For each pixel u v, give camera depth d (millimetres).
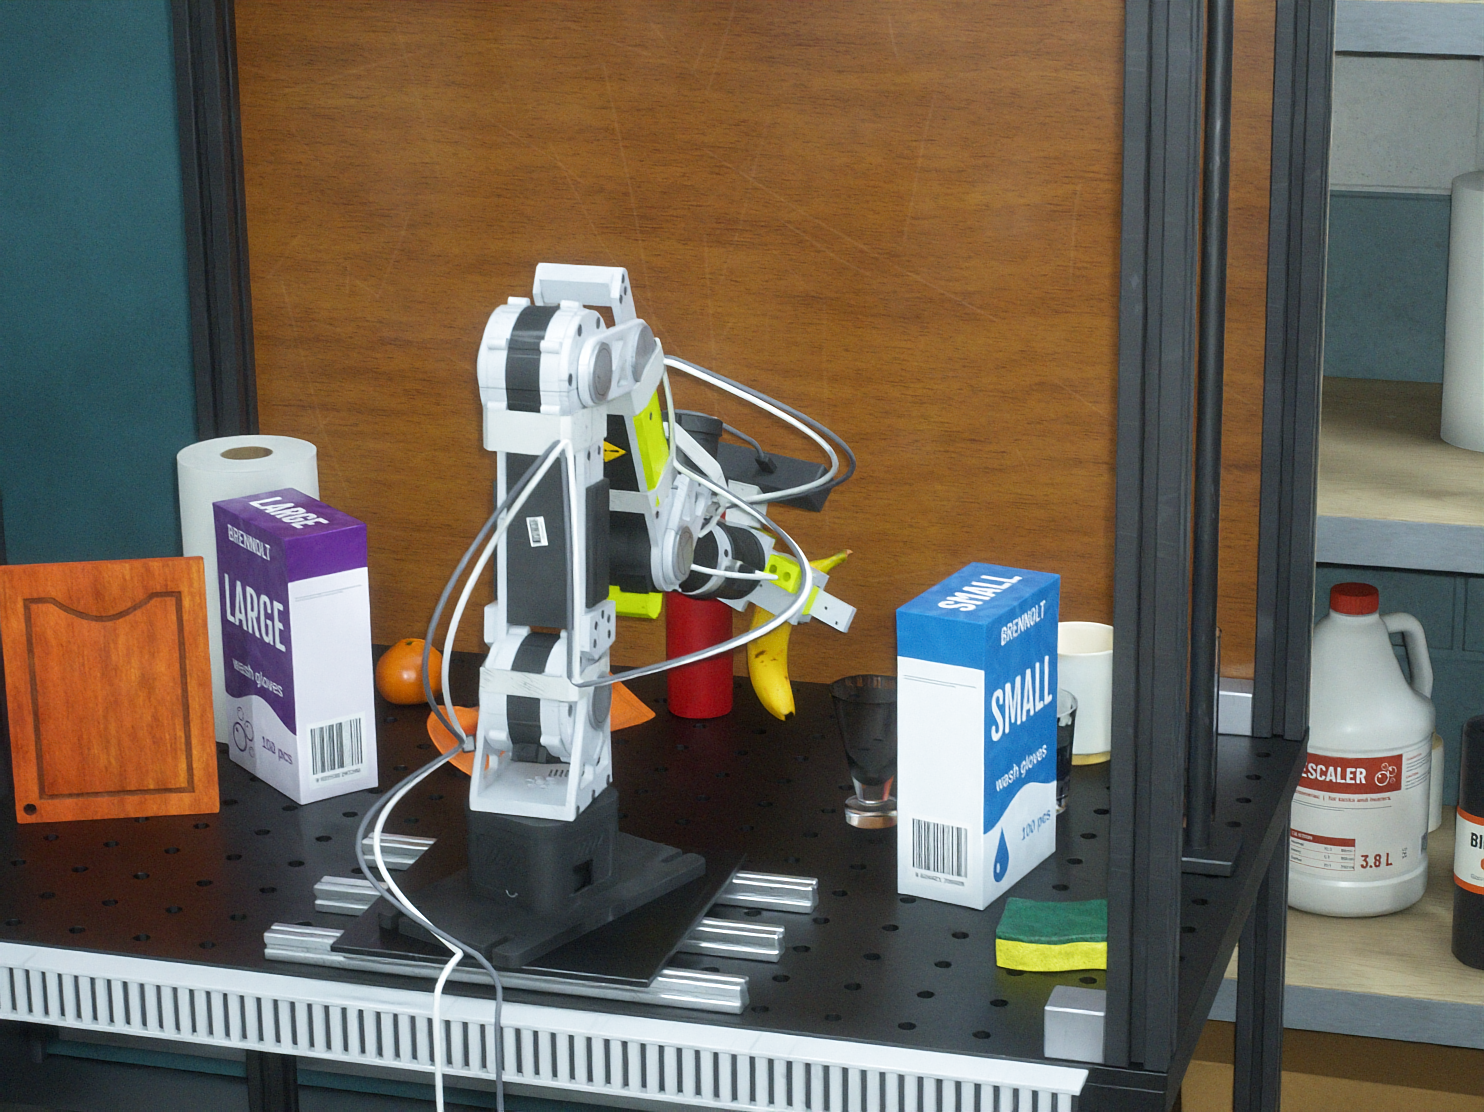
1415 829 3063
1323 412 3110
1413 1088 2997
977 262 2732
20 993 2368
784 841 2545
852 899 2439
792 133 2746
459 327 2881
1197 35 1993
